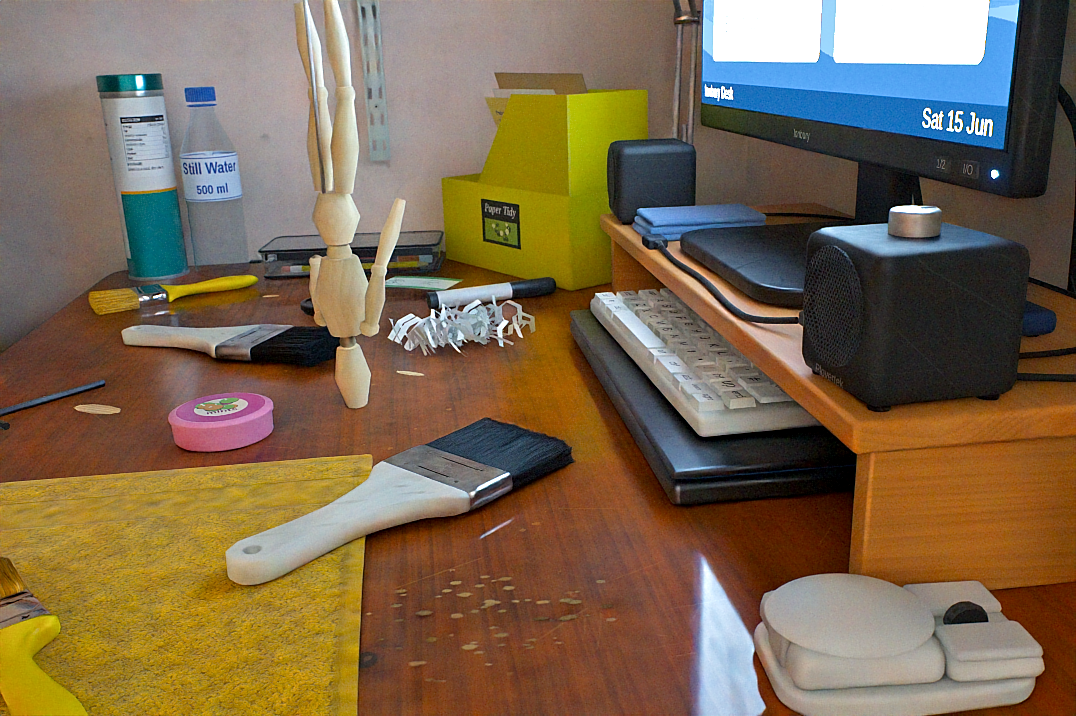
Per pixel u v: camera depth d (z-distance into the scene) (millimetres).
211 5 1203
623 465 601
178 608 453
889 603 380
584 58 1276
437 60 1254
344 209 665
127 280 1170
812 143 649
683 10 1274
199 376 801
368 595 466
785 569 476
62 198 1248
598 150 1020
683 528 520
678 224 806
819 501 545
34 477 614
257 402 673
